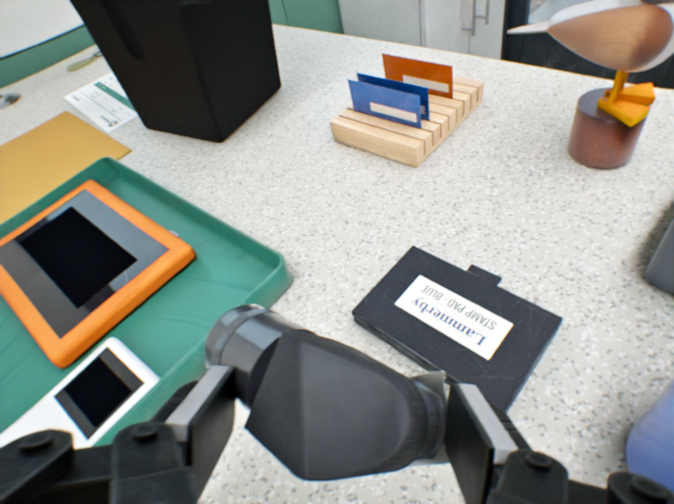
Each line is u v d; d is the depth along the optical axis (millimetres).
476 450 102
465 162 406
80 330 324
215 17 420
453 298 290
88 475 81
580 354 265
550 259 316
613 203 341
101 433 264
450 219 360
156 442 85
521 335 264
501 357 257
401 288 303
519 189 369
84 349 324
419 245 347
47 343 321
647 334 265
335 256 355
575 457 228
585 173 368
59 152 561
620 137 341
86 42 866
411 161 411
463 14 1336
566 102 441
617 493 79
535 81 477
